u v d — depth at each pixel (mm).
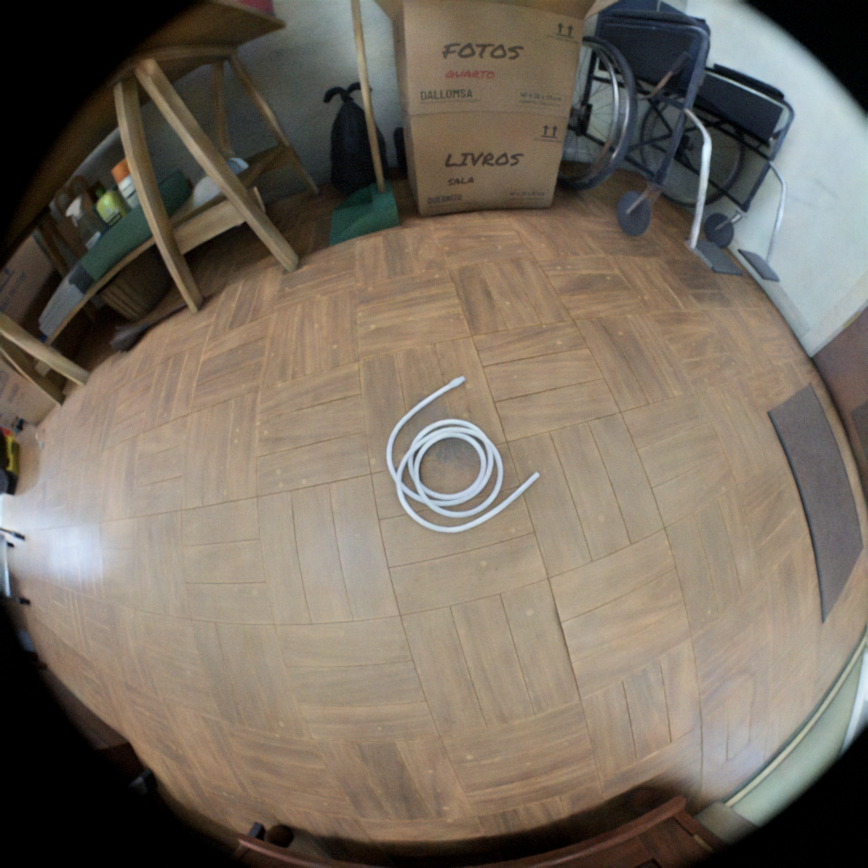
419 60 301
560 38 260
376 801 187
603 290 597
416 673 307
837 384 476
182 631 281
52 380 418
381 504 406
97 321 661
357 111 541
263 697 260
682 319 577
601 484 421
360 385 487
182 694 217
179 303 614
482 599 355
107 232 266
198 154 255
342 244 664
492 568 373
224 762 161
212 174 311
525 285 591
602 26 272
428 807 188
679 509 402
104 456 401
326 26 283
